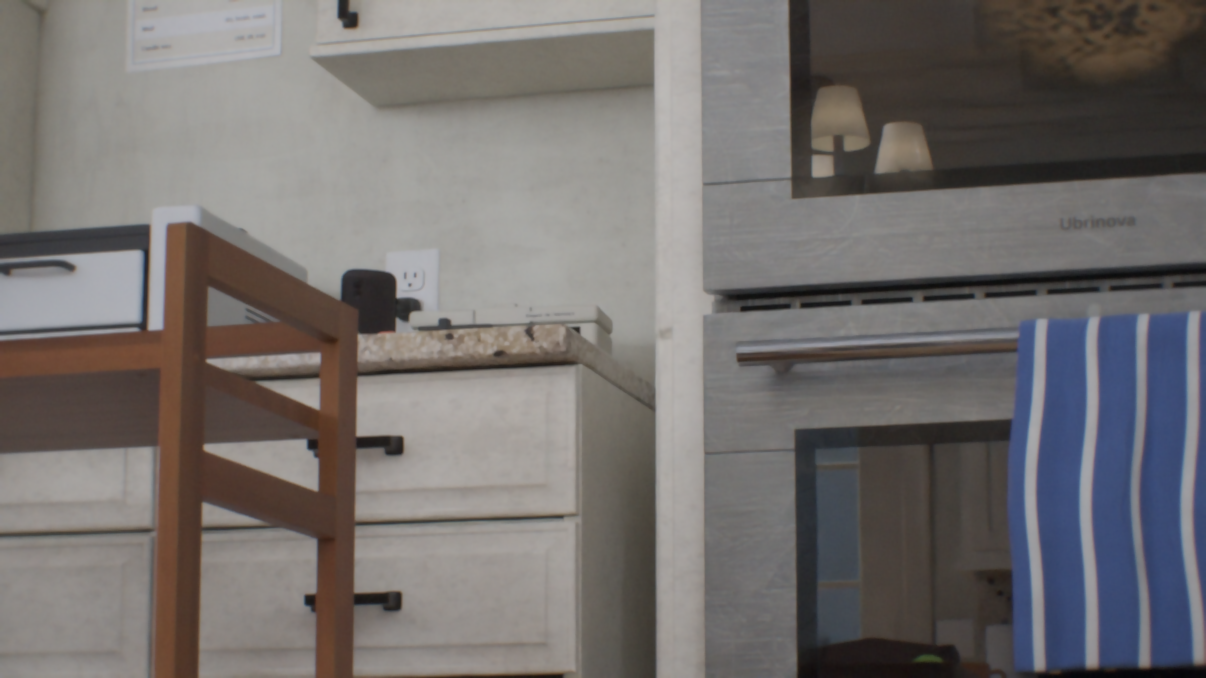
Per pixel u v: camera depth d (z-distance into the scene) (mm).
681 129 2894
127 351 2310
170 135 3734
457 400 2919
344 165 3659
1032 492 2601
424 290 3592
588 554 2899
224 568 2954
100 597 2985
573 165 3576
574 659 2842
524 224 3579
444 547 2899
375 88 3579
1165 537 2575
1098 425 2604
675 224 2877
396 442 2915
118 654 2971
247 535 2959
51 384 2372
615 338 3519
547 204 3575
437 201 3616
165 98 3747
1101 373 2611
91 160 3759
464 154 3618
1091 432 2606
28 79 3776
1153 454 2591
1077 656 2580
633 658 3044
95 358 2317
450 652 2876
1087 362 2614
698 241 2868
